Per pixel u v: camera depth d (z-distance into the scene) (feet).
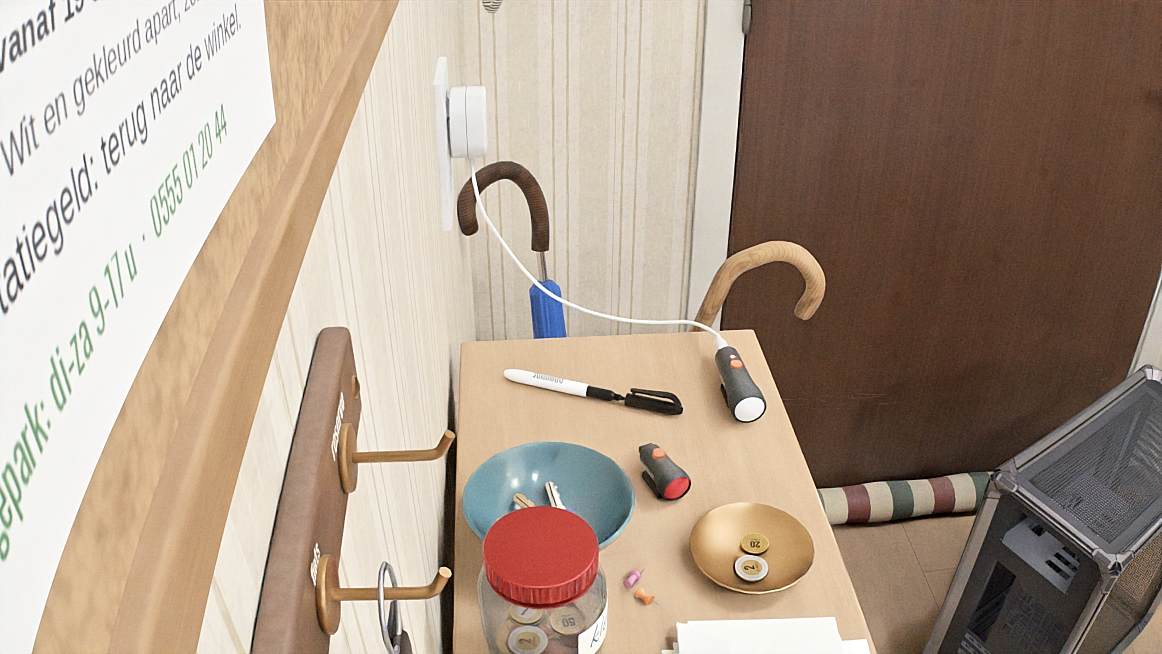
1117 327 5.781
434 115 2.812
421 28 2.392
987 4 4.474
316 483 0.827
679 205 5.001
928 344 5.686
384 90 1.653
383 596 0.783
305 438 0.874
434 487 2.360
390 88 1.741
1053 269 5.461
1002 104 4.811
